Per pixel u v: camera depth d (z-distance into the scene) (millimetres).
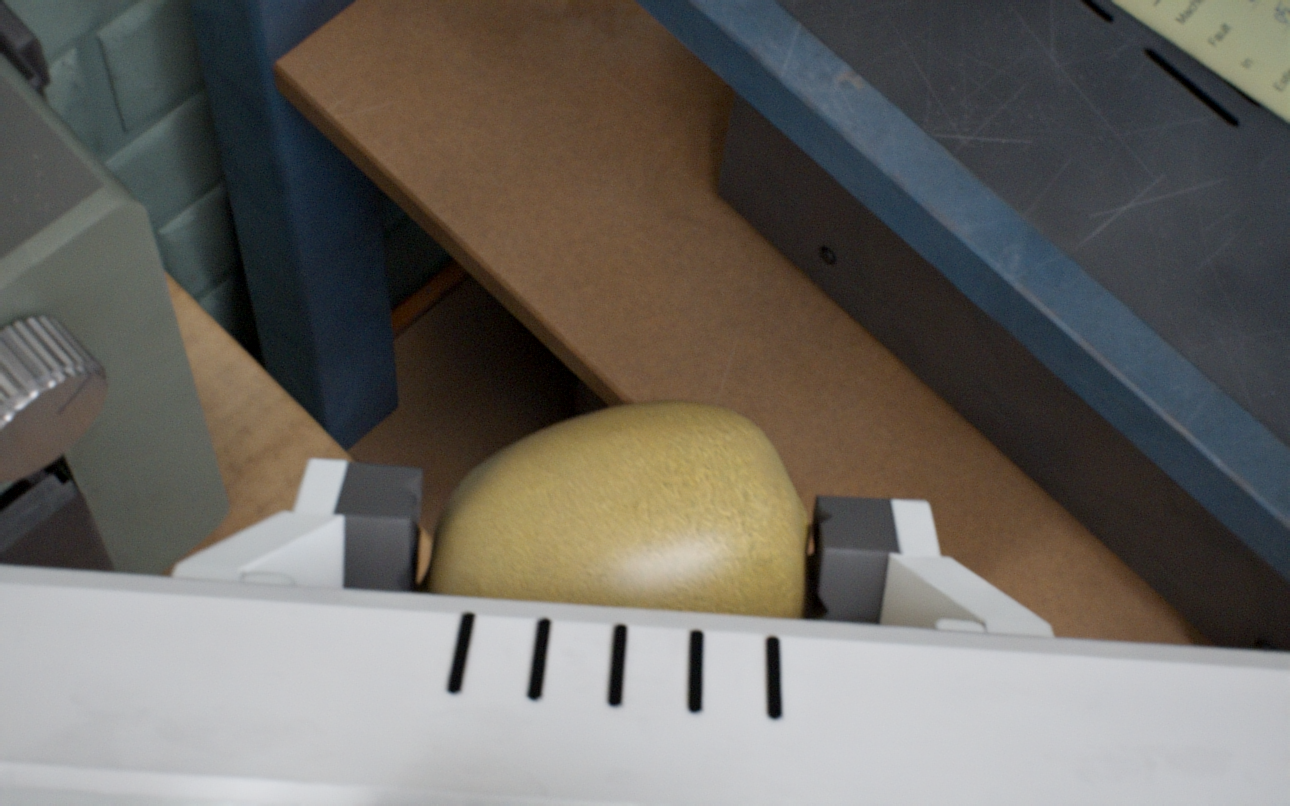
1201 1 642
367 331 973
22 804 217
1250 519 501
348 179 856
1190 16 640
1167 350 506
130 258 485
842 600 289
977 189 520
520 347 1082
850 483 706
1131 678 247
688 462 282
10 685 230
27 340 465
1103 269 608
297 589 252
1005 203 519
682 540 276
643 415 290
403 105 750
